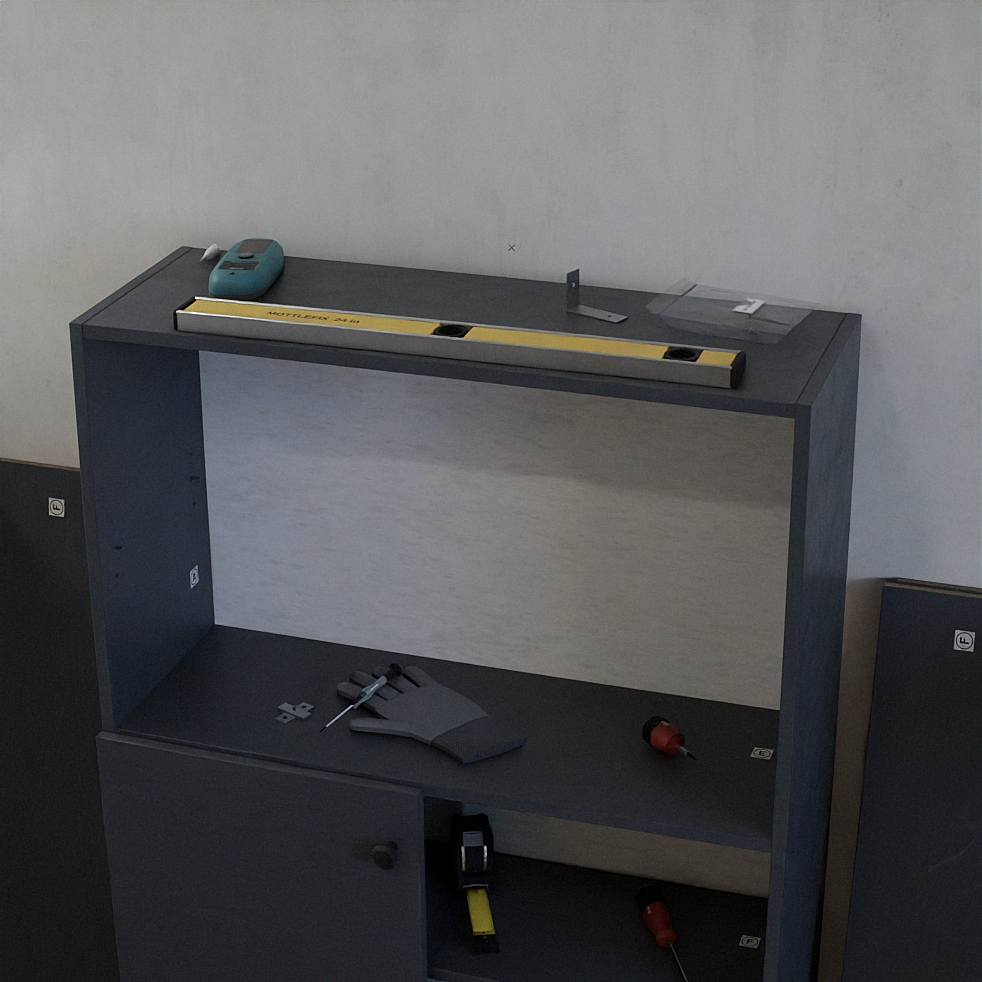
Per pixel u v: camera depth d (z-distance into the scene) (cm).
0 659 295.3
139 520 262.8
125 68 264.0
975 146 235.2
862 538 256.2
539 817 282.2
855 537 256.5
